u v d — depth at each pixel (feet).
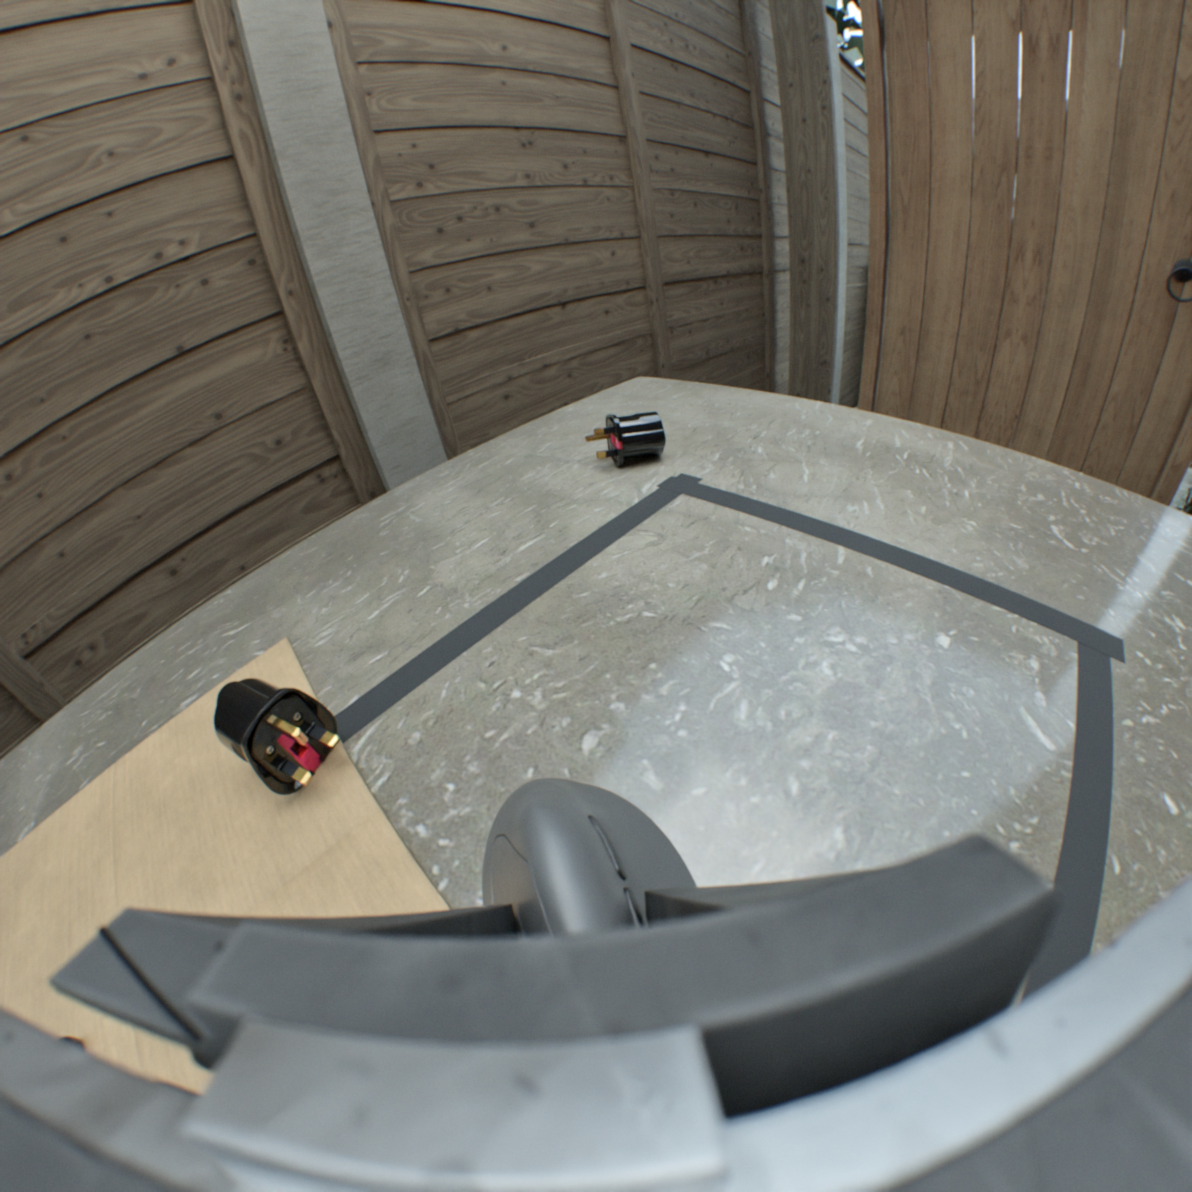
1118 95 0.974
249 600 1.160
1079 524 0.829
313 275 1.372
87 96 0.553
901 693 0.618
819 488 1.118
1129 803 0.367
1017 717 0.528
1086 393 2.316
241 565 1.740
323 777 0.652
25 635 1.080
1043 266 2.075
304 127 1.047
